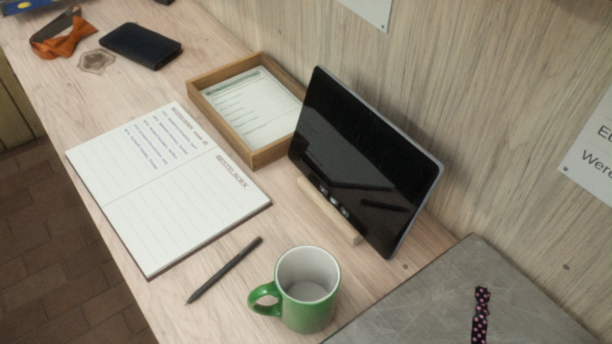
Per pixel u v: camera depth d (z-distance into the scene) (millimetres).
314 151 724
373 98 716
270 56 940
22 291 1610
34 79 933
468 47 524
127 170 765
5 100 1892
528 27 453
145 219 703
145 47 976
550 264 571
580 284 546
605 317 538
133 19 1076
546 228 550
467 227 671
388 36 624
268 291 551
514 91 500
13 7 1048
